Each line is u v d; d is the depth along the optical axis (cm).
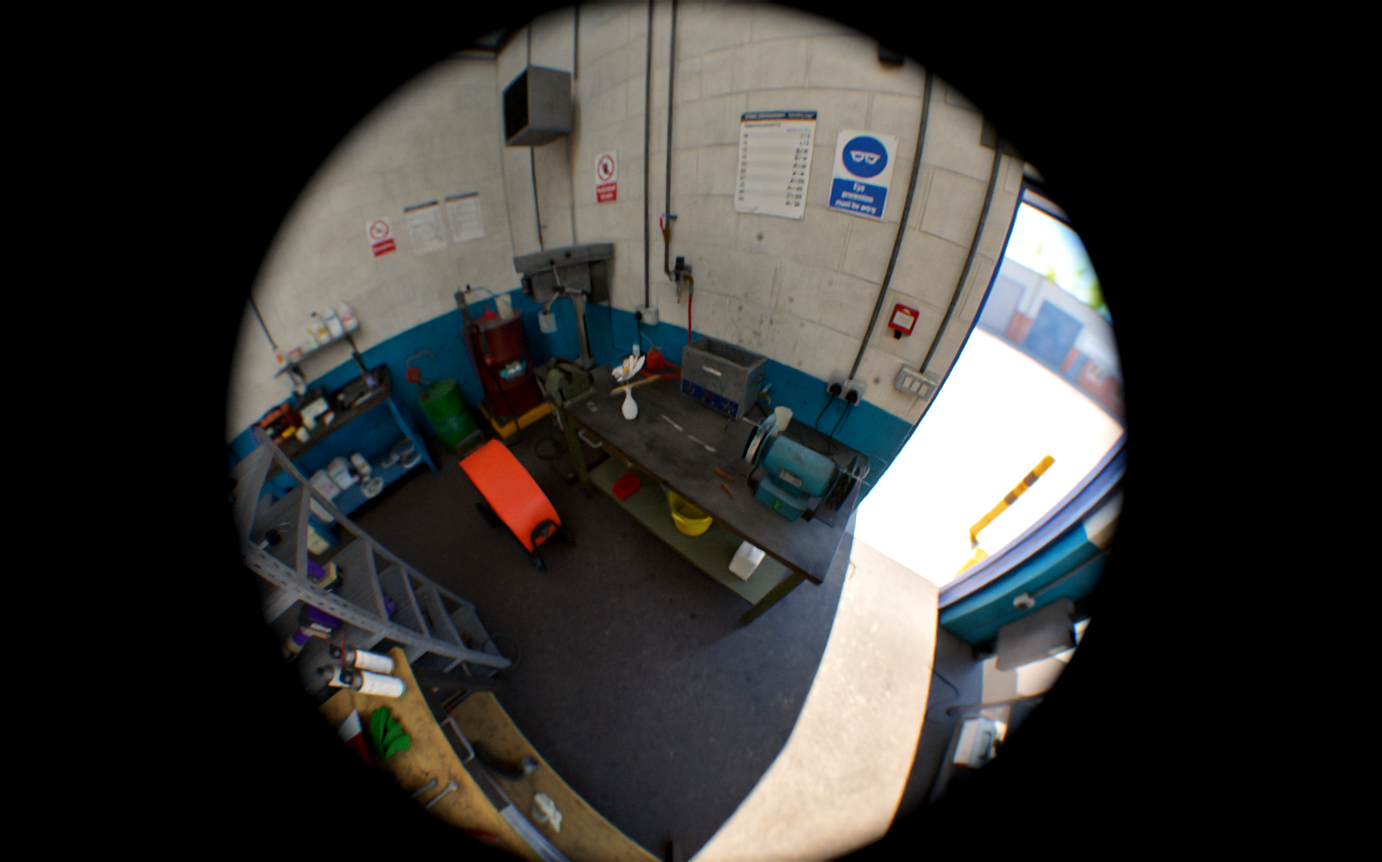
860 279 79.3
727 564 143.4
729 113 66.3
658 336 161.1
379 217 109.1
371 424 175.6
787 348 114.0
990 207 36.9
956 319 62.9
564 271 128.5
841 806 55.1
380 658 40.7
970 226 44.7
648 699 105.2
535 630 126.0
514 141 93.8
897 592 140.4
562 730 88.9
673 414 125.4
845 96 42.3
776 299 105.2
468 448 226.1
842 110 46.3
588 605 140.4
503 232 196.8
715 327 132.6
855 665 111.4
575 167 122.3
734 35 41.1
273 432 87.3
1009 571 82.6
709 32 43.1
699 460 105.3
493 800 29.5
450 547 155.1
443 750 32.2
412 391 199.8
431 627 82.5
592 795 66.1
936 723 74.1
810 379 114.3
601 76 74.7
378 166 85.0
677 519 140.5
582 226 148.0
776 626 133.4
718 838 51.3
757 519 86.7
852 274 80.0
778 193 78.2
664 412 126.2
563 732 88.3
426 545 152.6
